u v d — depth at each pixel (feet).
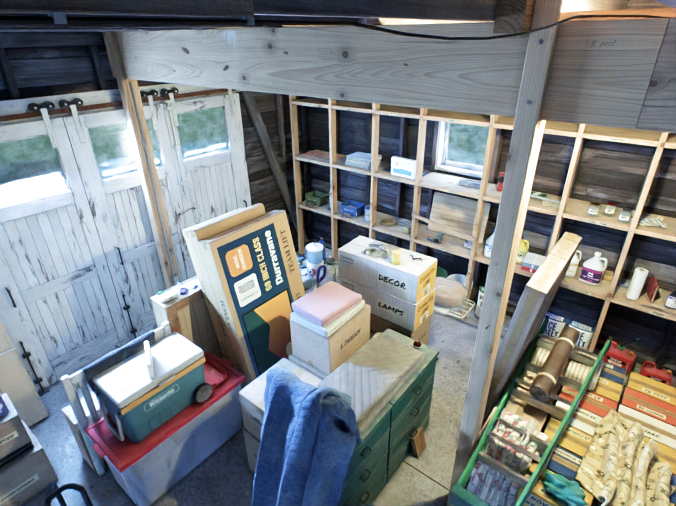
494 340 7.393
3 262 11.350
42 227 11.881
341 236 20.833
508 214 6.297
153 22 1.942
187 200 15.280
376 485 9.725
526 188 6.153
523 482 8.098
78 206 12.437
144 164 13.060
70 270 12.804
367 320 10.640
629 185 12.481
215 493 10.134
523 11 4.972
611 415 9.459
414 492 10.093
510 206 6.233
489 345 7.380
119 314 14.436
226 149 16.023
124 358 9.810
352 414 7.507
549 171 13.723
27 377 11.642
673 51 4.595
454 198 15.737
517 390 9.823
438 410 12.266
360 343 10.693
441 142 15.478
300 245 20.281
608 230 13.277
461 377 13.421
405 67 6.587
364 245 11.725
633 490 8.001
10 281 11.604
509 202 6.220
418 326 11.108
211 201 16.164
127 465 8.847
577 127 11.837
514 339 9.008
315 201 18.977
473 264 14.868
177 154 14.413
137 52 11.074
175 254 15.569
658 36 4.626
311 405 7.089
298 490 7.617
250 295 11.279
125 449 9.171
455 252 14.985
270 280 11.776
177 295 11.042
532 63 5.370
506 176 6.106
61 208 12.129
